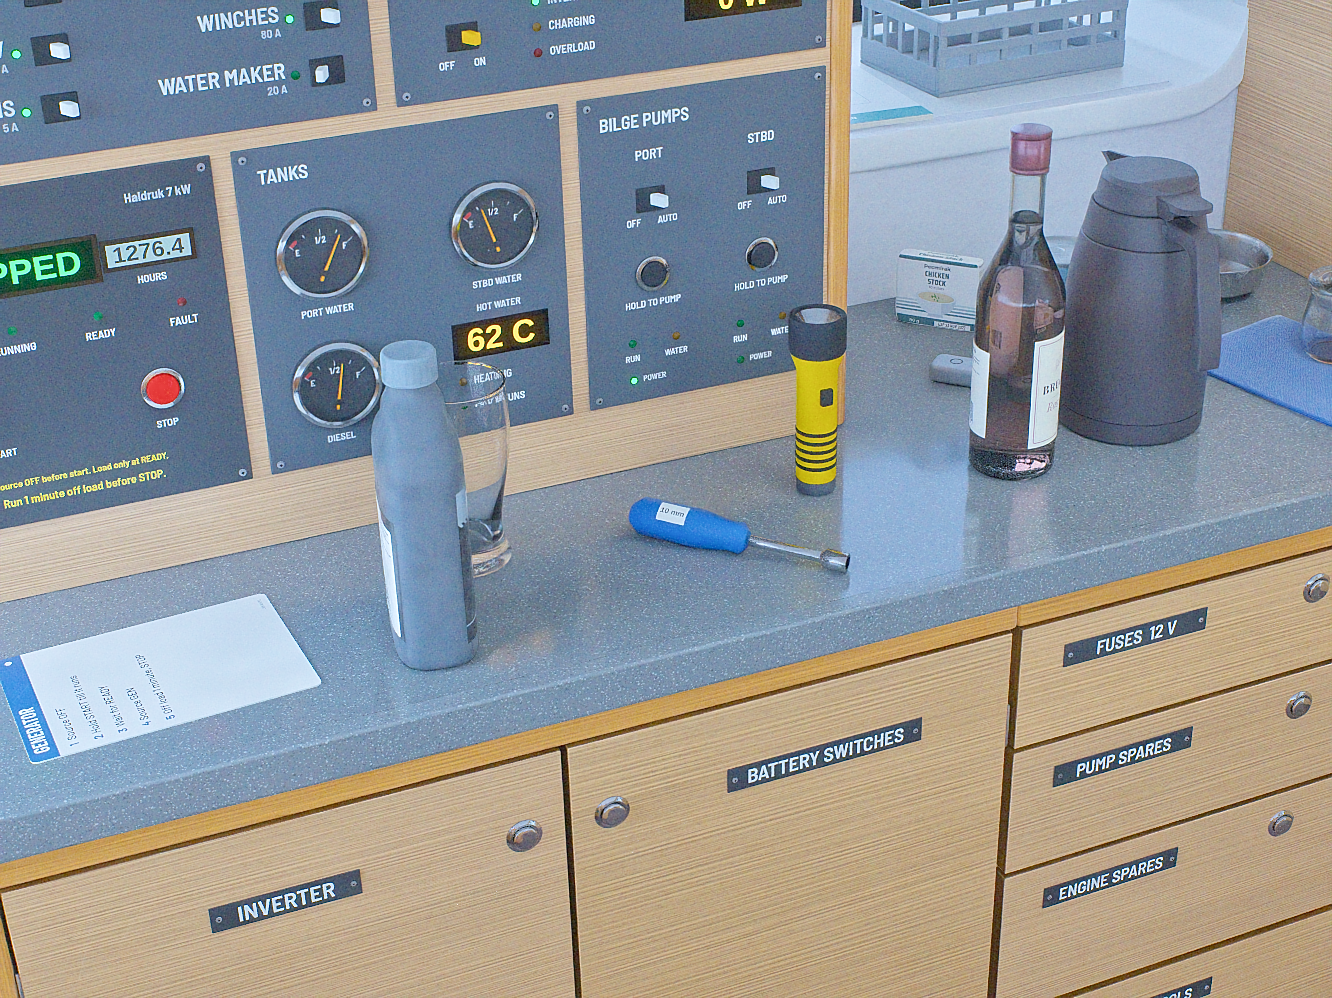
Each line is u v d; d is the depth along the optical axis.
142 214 1.462
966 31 2.050
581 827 1.488
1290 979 1.917
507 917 1.497
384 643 1.487
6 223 1.426
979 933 1.712
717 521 1.586
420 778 1.411
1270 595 1.672
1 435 1.492
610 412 1.696
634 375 1.686
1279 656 1.710
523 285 1.609
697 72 1.591
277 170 1.488
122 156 1.441
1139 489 1.672
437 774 1.415
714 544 1.586
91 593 1.564
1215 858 1.793
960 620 1.531
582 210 1.601
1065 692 1.626
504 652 1.471
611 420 1.700
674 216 1.636
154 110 1.433
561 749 1.466
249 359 1.548
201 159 1.462
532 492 1.697
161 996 1.405
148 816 1.322
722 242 1.664
